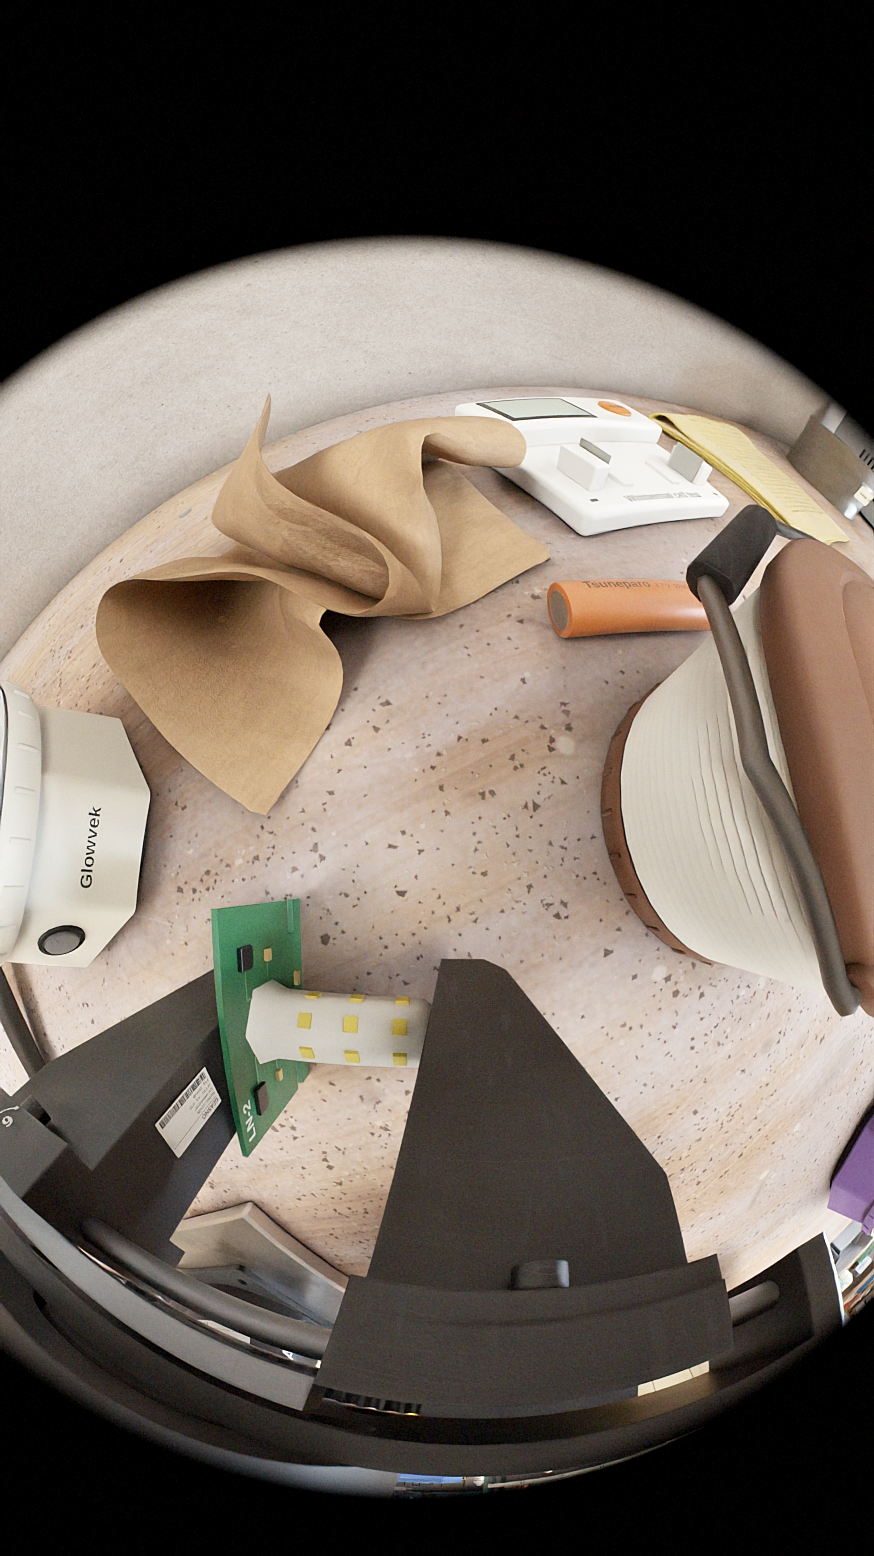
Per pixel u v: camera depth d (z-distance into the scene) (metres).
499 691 0.106
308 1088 0.108
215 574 0.064
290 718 0.111
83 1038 0.120
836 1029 0.085
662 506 0.086
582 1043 0.100
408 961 0.106
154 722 0.092
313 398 0.102
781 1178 0.082
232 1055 0.066
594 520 0.091
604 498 0.087
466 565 0.102
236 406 0.089
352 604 0.079
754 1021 0.092
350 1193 0.105
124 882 0.101
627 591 0.083
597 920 0.101
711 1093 0.093
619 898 0.100
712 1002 0.095
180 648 0.101
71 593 0.135
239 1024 0.071
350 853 0.109
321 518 0.059
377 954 0.107
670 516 0.092
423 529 0.084
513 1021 0.065
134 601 0.079
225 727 0.106
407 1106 0.105
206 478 0.127
